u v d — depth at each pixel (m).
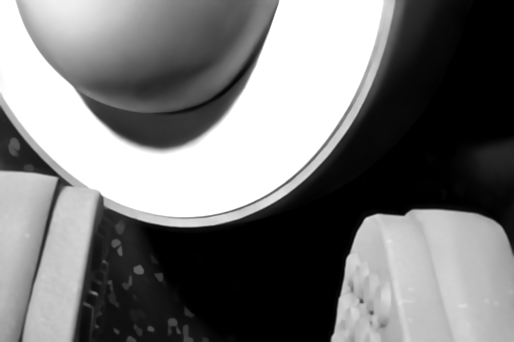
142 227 0.253
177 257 0.251
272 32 0.164
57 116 0.191
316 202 0.227
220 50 0.162
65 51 0.164
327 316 0.234
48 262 0.080
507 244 0.090
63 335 0.074
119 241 0.258
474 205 0.209
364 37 0.157
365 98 0.160
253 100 0.169
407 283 0.083
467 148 0.207
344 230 0.226
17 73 0.193
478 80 0.202
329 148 0.165
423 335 0.078
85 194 0.089
